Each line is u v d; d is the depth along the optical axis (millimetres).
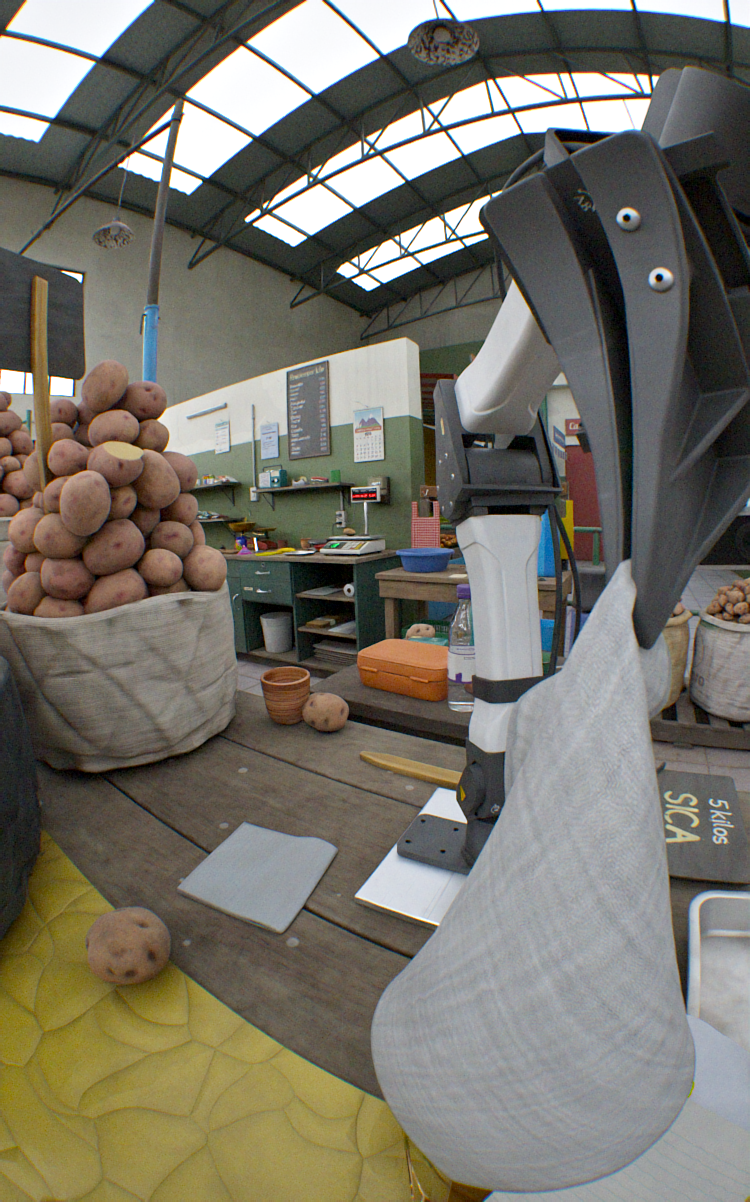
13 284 435
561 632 2706
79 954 283
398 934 350
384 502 3310
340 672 1054
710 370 99
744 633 1776
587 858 78
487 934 98
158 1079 184
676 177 72
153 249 989
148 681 594
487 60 3598
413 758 670
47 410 547
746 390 95
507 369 304
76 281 569
